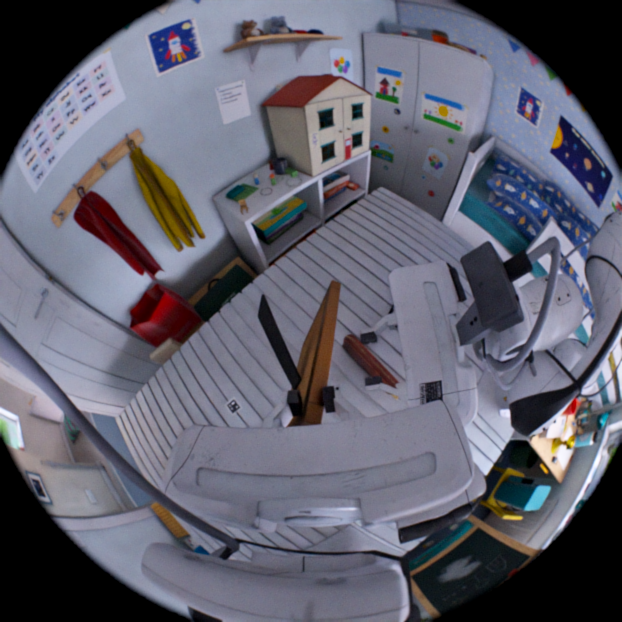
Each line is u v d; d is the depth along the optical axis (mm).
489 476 860
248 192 880
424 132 946
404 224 840
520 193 569
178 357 677
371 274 761
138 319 921
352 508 69
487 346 168
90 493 499
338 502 71
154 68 223
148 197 602
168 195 667
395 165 1344
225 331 705
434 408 119
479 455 433
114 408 1008
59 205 302
